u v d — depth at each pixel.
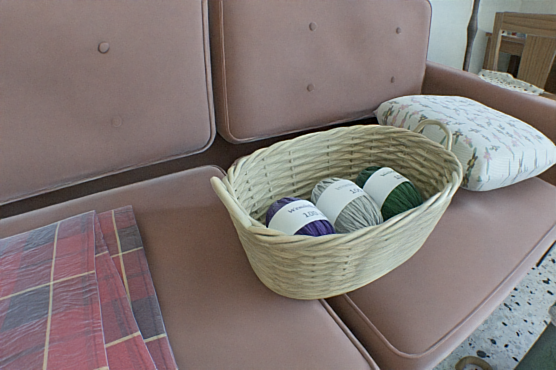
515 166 0.472
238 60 0.591
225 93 0.629
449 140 0.408
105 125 0.523
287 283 0.328
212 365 0.279
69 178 0.534
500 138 0.490
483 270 0.383
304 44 0.640
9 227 0.446
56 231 0.395
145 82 0.520
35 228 0.449
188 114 0.600
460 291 0.358
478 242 0.426
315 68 0.686
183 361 0.281
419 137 0.453
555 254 0.939
